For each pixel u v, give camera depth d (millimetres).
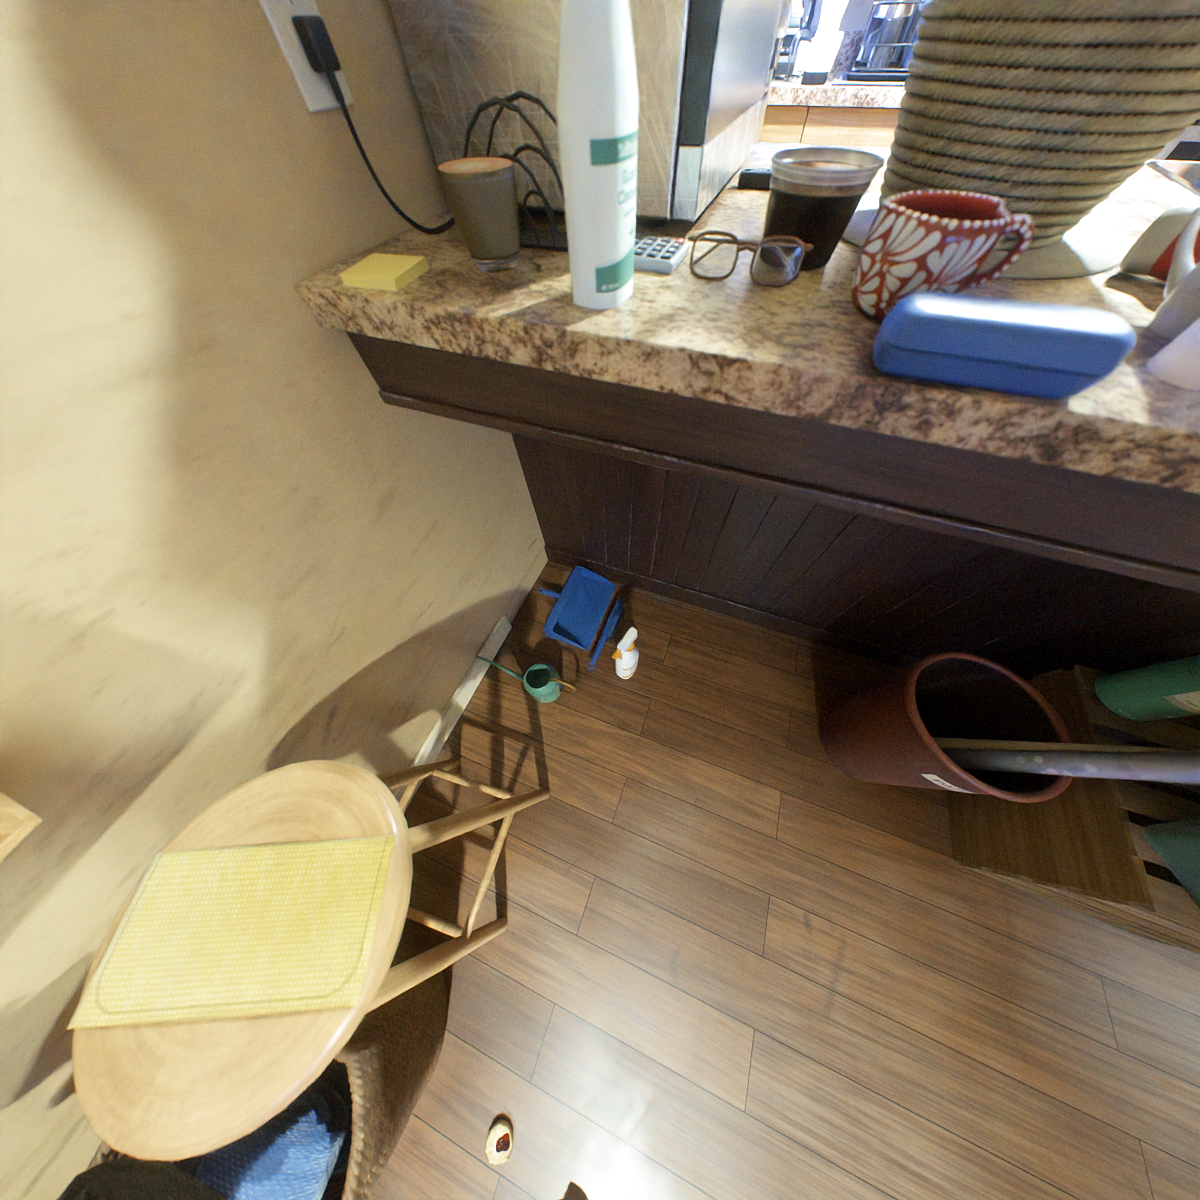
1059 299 345
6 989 351
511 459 901
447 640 881
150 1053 301
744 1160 635
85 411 292
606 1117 662
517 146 440
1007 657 901
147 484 336
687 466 430
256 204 347
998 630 834
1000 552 666
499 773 965
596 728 1022
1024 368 243
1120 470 267
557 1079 686
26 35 228
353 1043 499
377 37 394
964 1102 665
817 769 959
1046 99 307
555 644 1161
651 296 362
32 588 294
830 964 764
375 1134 483
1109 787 625
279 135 347
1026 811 737
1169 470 257
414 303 361
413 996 652
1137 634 710
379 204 447
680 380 328
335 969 322
